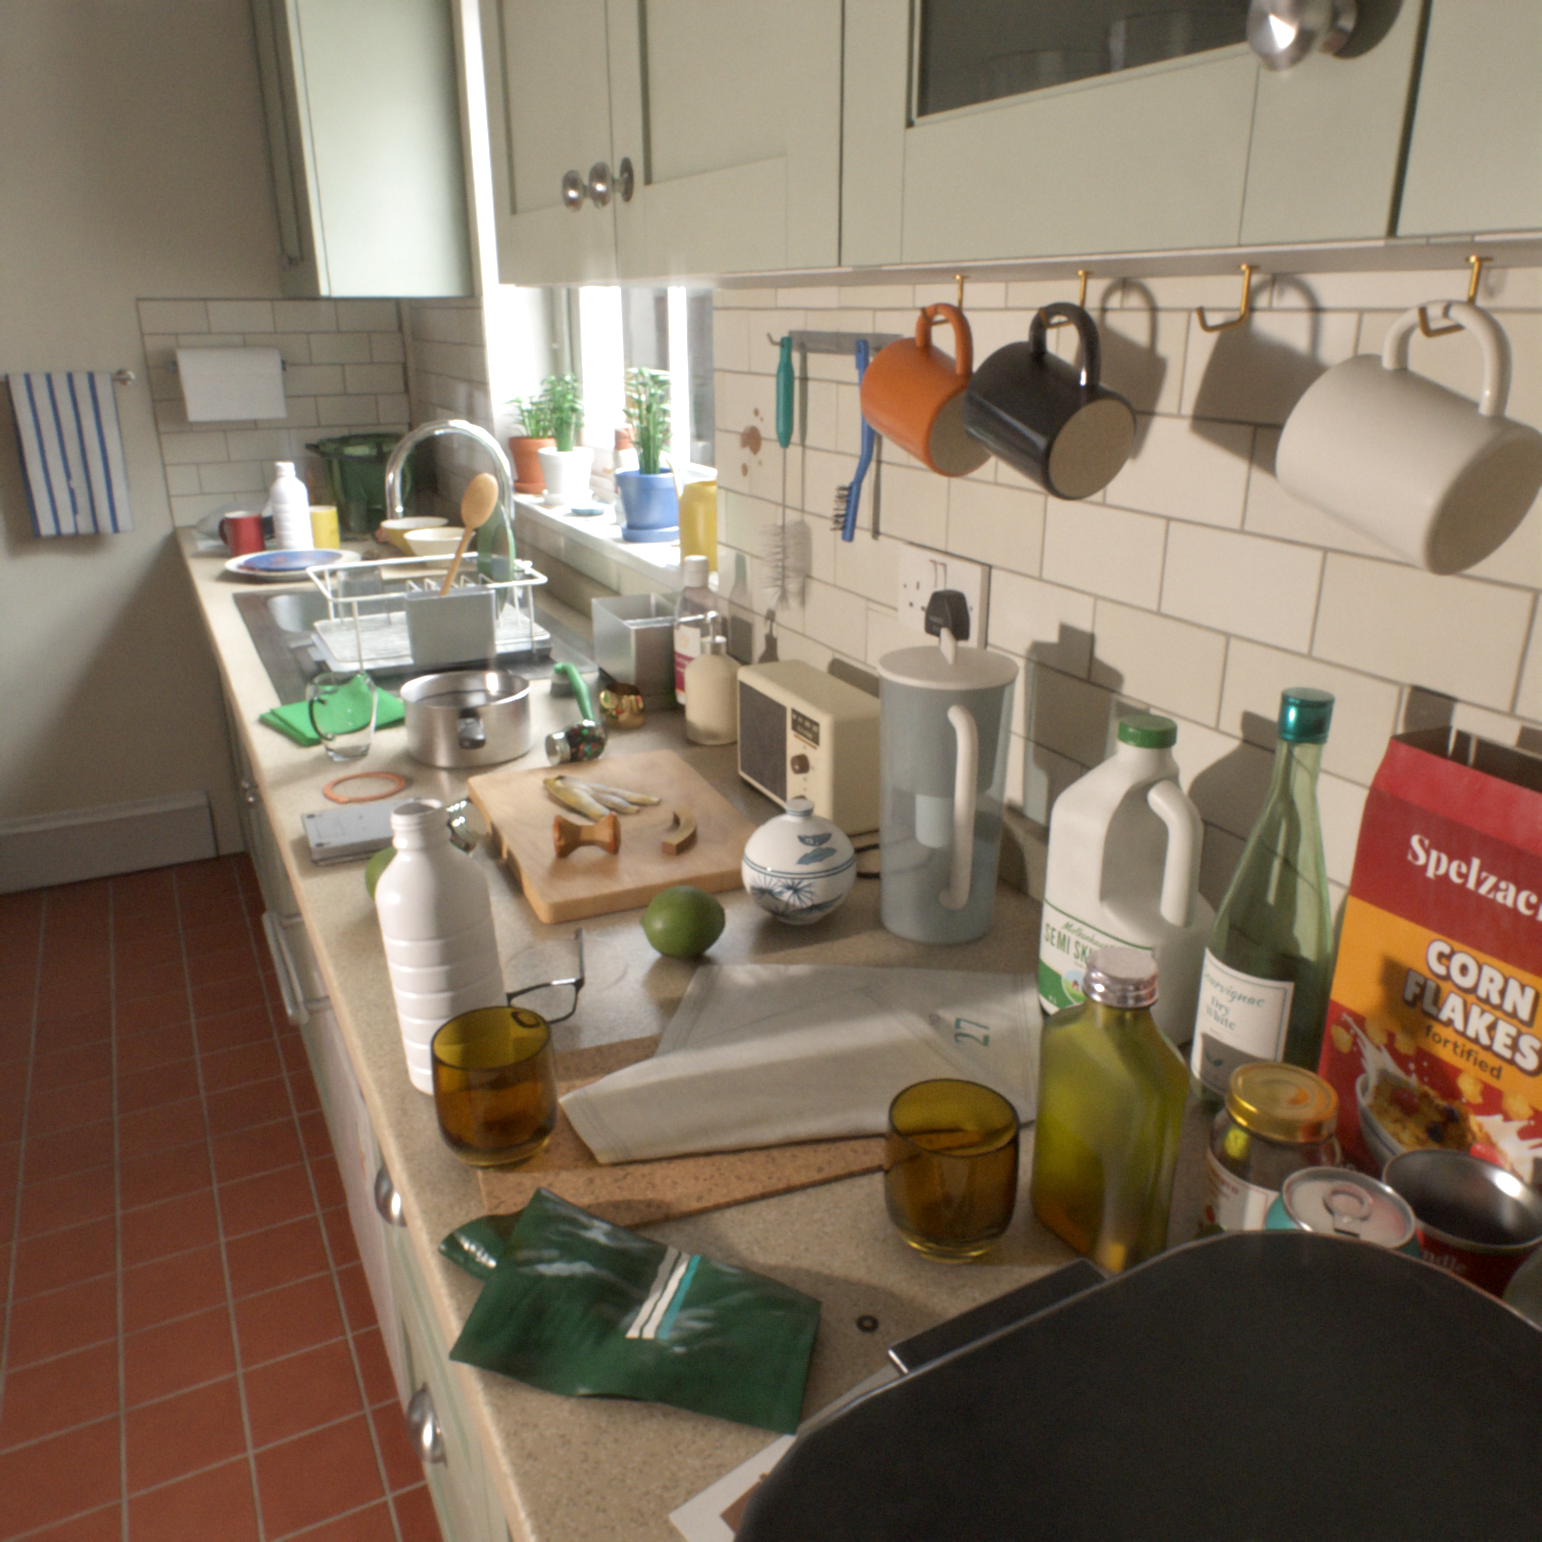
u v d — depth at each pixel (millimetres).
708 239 942
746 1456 616
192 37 2913
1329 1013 796
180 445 3153
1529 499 598
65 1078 2499
